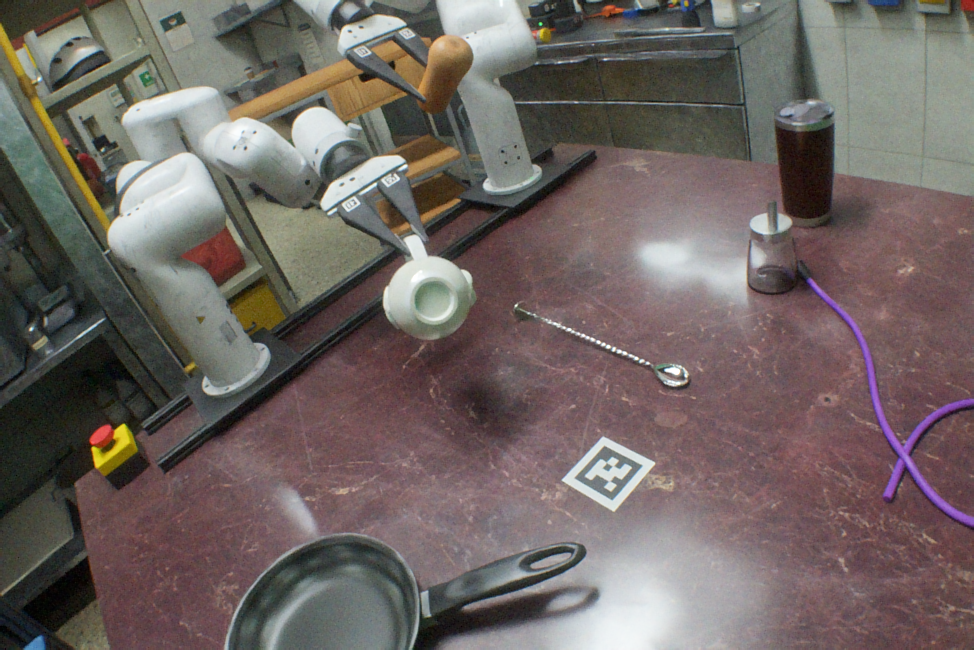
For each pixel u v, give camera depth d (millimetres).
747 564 438
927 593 355
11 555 1560
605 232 952
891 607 360
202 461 778
